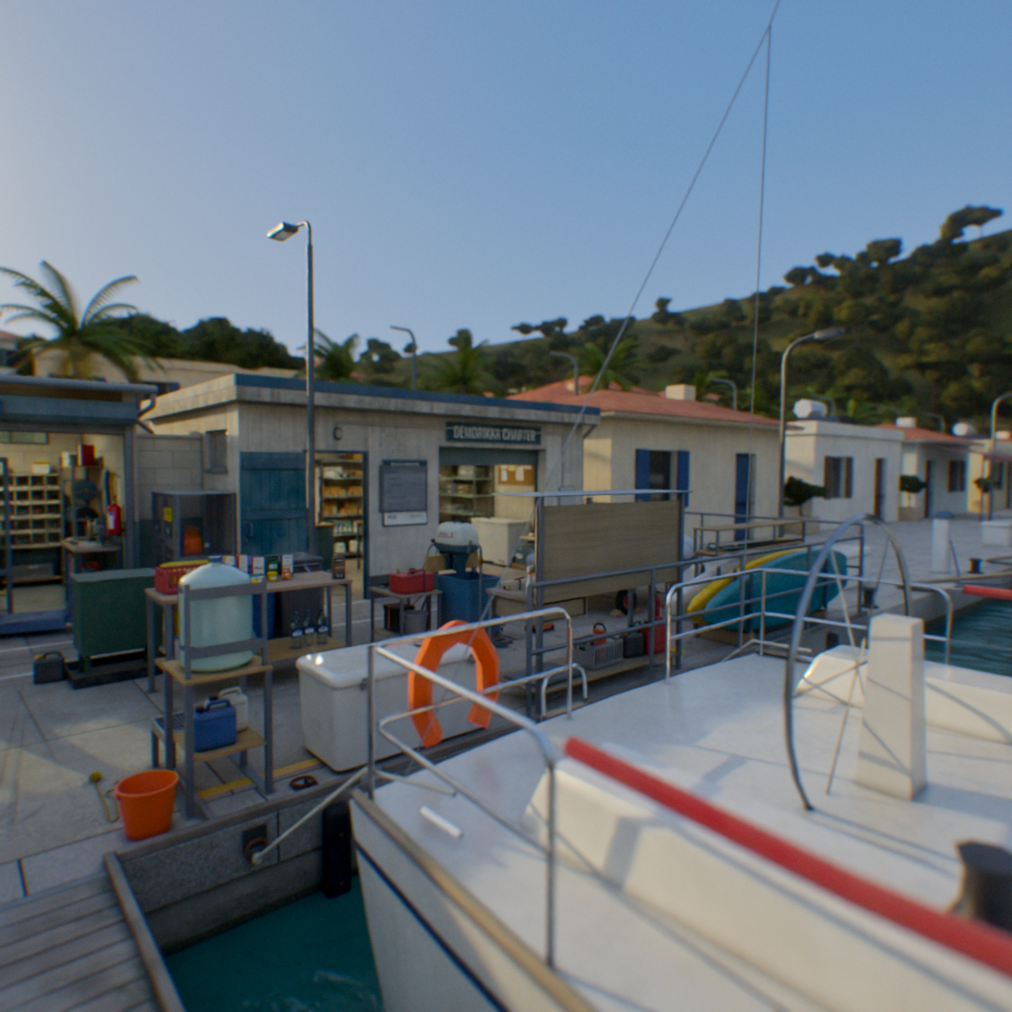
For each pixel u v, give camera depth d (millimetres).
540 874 2136
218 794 3714
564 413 11112
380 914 2478
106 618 5612
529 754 2985
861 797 2564
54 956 2481
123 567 8472
